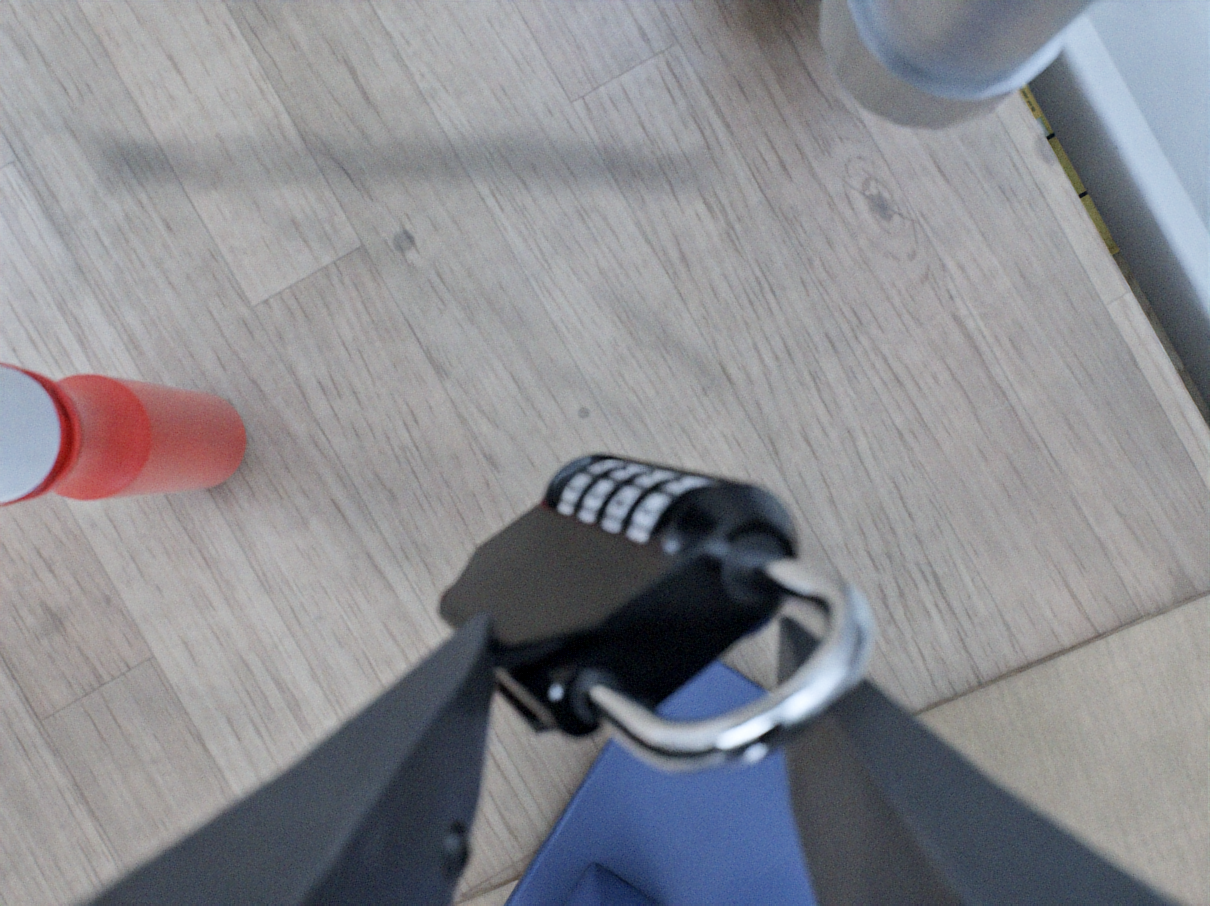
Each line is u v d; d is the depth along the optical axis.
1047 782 0.340
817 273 0.342
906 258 0.344
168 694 0.331
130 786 0.330
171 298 0.332
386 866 0.087
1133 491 0.346
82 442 0.218
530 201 0.338
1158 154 0.348
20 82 0.331
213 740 0.332
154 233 0.332
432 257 0.336
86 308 0.331
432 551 0.335
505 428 0.337
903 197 0.344
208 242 0.333
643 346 0.339
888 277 0.343
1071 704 0.340
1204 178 0.349
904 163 0.344
